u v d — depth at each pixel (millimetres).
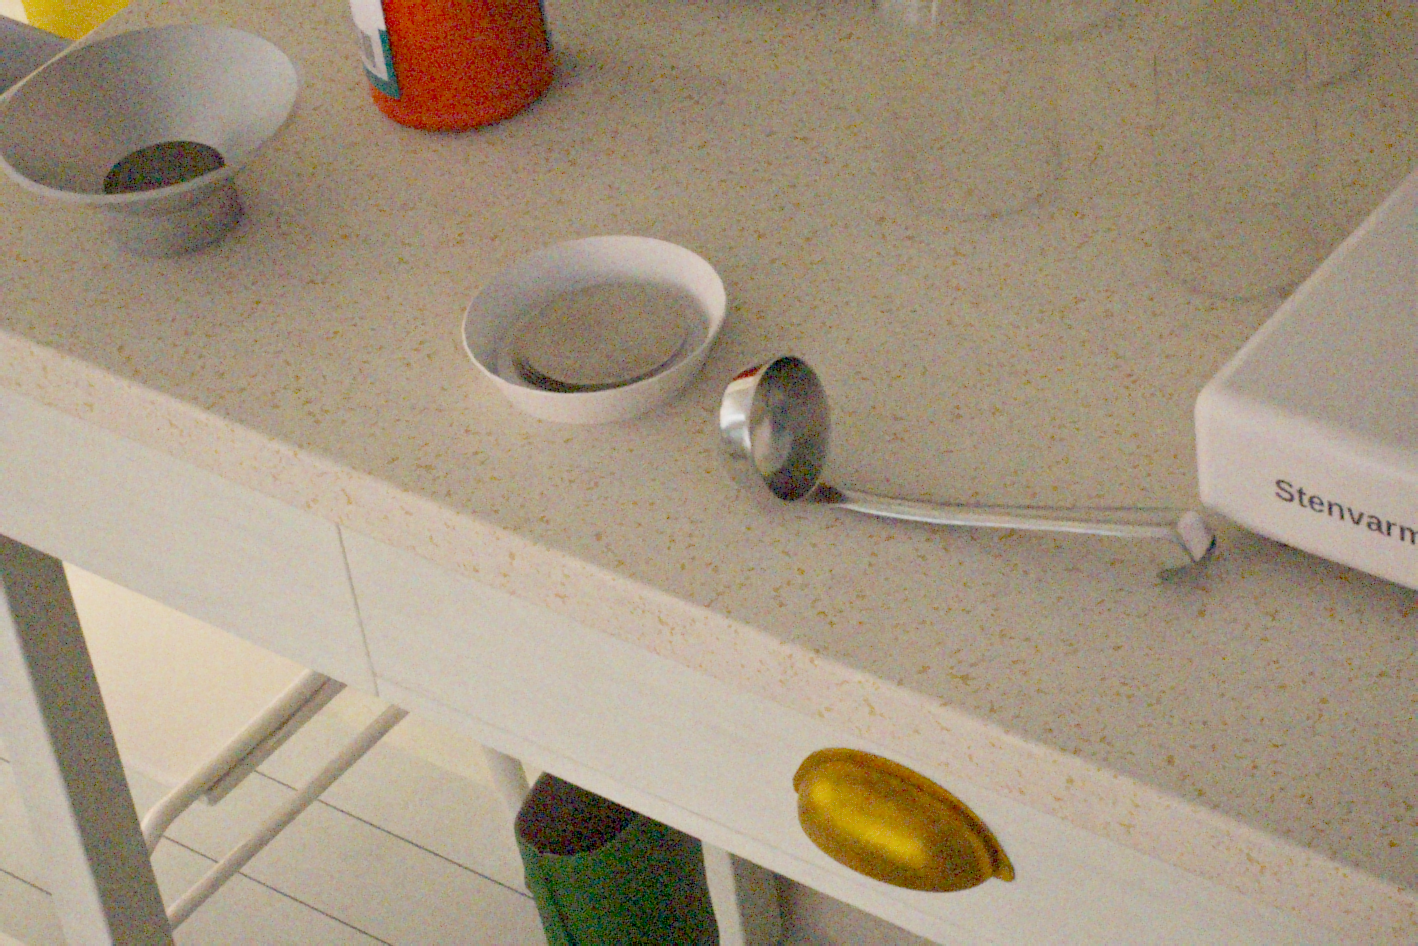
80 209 1764
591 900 2242
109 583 2603
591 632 1599
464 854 2716
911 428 1565
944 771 1456
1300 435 1419
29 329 1695
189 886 2726
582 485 1563
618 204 1713
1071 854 1485
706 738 1591
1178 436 1540
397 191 1743
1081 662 1445
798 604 1490
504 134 1768
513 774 2605
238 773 2444
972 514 1500
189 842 2761
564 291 1658
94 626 2570
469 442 1594
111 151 1746
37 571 1912
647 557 1523
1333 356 1445
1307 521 1438
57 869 2033
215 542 1746
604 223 1703
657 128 1756
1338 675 1422
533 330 1625
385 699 1733
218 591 1769
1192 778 1390
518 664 1646
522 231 1706
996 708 1431
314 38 1852
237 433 1624
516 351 1622
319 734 2832
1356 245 1497
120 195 1659
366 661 1725
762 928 2589
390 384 1632
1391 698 1409
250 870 2731
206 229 1723
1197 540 1454
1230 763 1393
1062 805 1423
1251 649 1439
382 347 1653
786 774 1571
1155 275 1624
